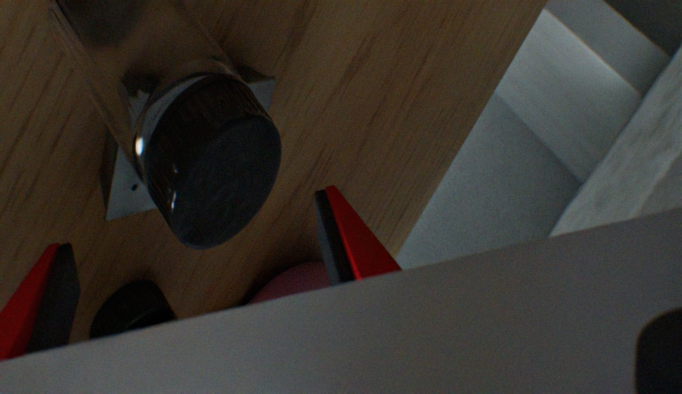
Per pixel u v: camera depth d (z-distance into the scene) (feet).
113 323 0.779
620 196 1.500
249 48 0.751
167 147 0.481
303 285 0.944
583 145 2.654
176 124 0.482
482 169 3.560
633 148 1.509
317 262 0.994
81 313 0.781
